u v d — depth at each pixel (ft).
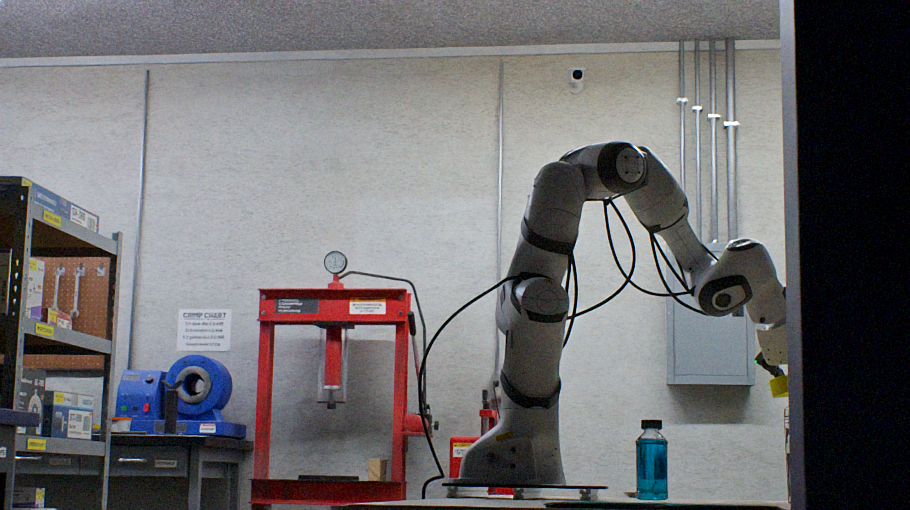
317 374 20.546
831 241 3.011
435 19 19.822
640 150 8.941
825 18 3.096
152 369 20.910
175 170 21.402
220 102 21.491
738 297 9.187
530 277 8.552
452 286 20.491
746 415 19.590
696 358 19.407
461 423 20.127
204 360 19.564
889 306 2.971
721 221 20.105
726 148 20.277
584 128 20.622
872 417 2.937
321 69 21.354
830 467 2.931
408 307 19.774
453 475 19.101
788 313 3.231
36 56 21.944
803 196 3.036
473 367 20.242
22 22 20.309
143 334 21.023
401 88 21.123
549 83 20.814
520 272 8.518
